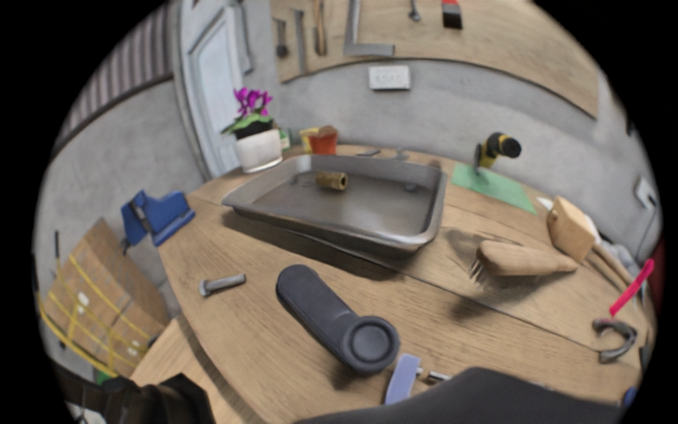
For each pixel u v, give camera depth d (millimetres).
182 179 1244
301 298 150
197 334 138
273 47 402
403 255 182
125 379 93
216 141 1145
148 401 112
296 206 288
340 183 299
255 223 267
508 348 109
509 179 384
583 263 149
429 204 265
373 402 101
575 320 99
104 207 573
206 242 248
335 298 150
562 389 61
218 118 962
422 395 65
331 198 297
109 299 433
